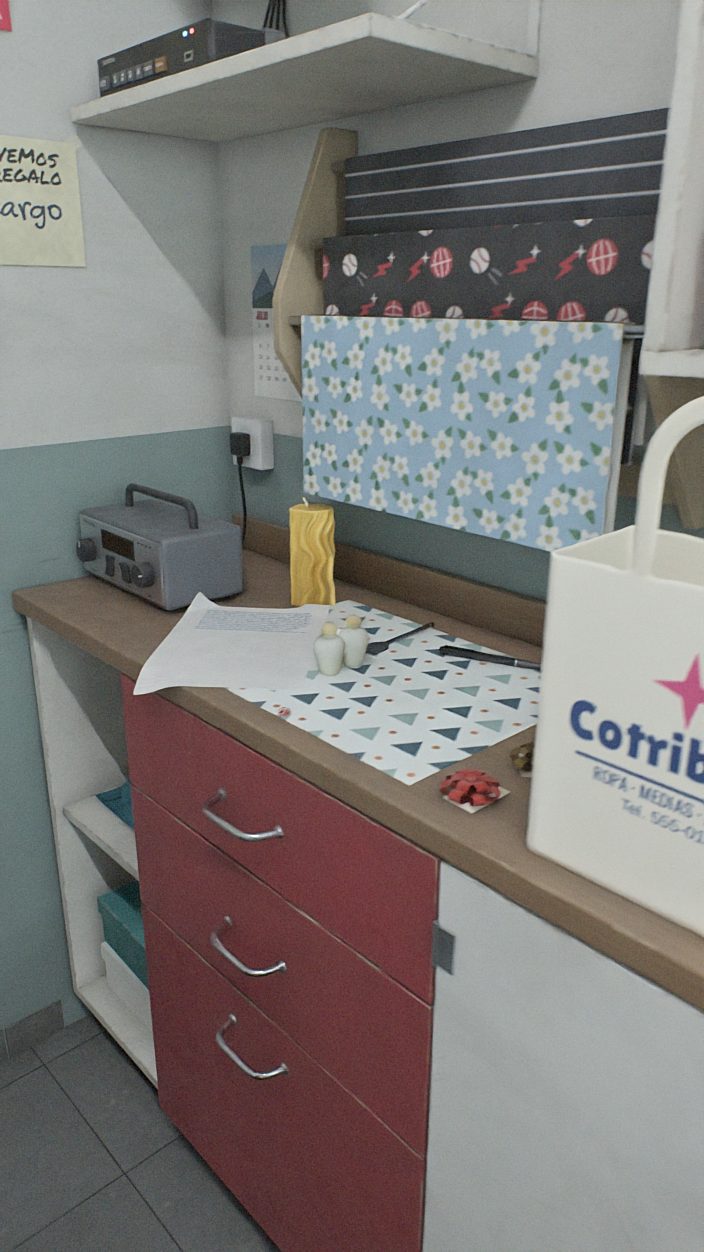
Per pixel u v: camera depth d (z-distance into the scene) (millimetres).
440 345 1071
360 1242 1083
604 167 953
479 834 791
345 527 1485
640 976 674
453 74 1030
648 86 957
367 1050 974
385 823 855
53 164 1332
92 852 1657
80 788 1603
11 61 1261
